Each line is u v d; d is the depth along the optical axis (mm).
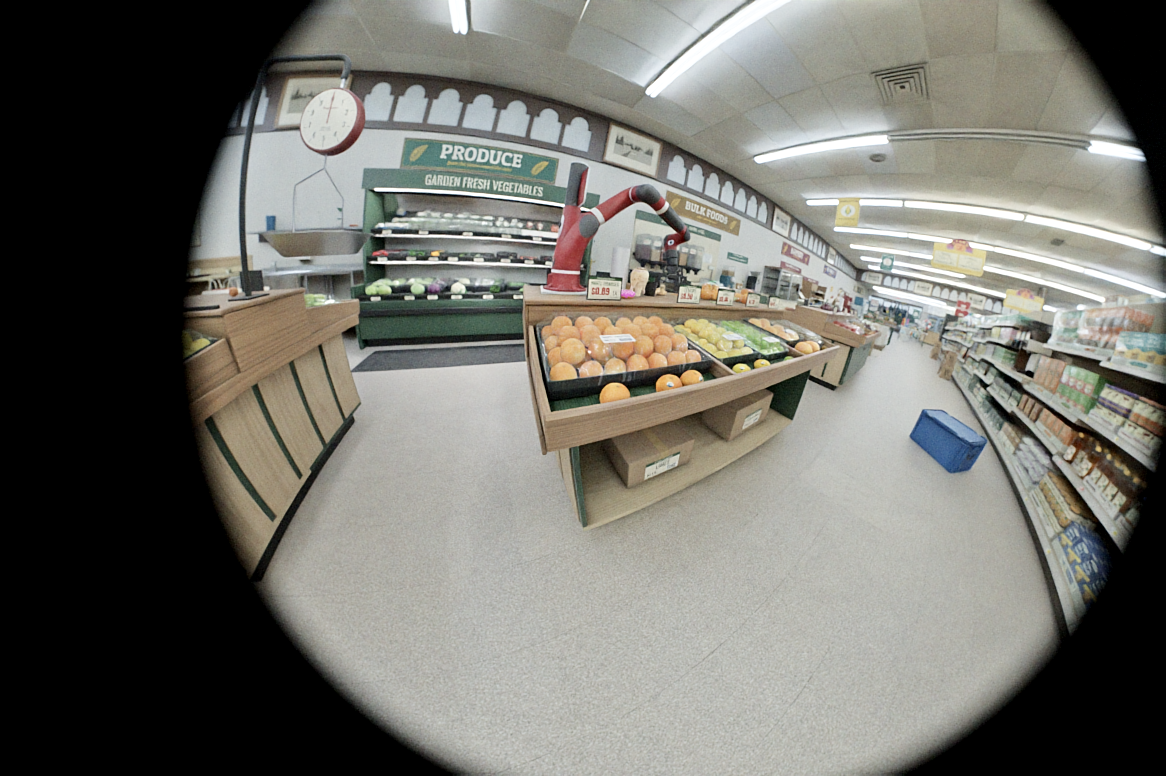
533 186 2414
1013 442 1025
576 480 647
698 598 598
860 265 12091
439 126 1769
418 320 1875
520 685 216
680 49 1646
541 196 2516
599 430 495
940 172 2202
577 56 1718
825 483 1213
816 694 237
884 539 775
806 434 1737
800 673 313
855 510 988
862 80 1436
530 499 879
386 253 1651
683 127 3288
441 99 1626
